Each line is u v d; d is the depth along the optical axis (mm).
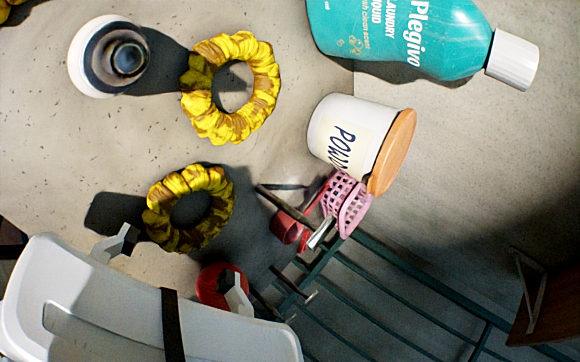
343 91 346
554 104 145
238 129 198
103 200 141
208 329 113
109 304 81
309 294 624
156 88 141
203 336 107
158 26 117
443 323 457
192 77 143
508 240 325
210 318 121
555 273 231
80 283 75
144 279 205
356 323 547
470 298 502
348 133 275
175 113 164
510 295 396
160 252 211
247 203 293
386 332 512
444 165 355
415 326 502
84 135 111
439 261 562
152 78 135
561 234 210
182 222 220
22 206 81
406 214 536
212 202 228
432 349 447
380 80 335
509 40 105
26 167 79
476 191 331
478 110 244
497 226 332
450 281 553
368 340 509
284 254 467
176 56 140
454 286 540
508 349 356
